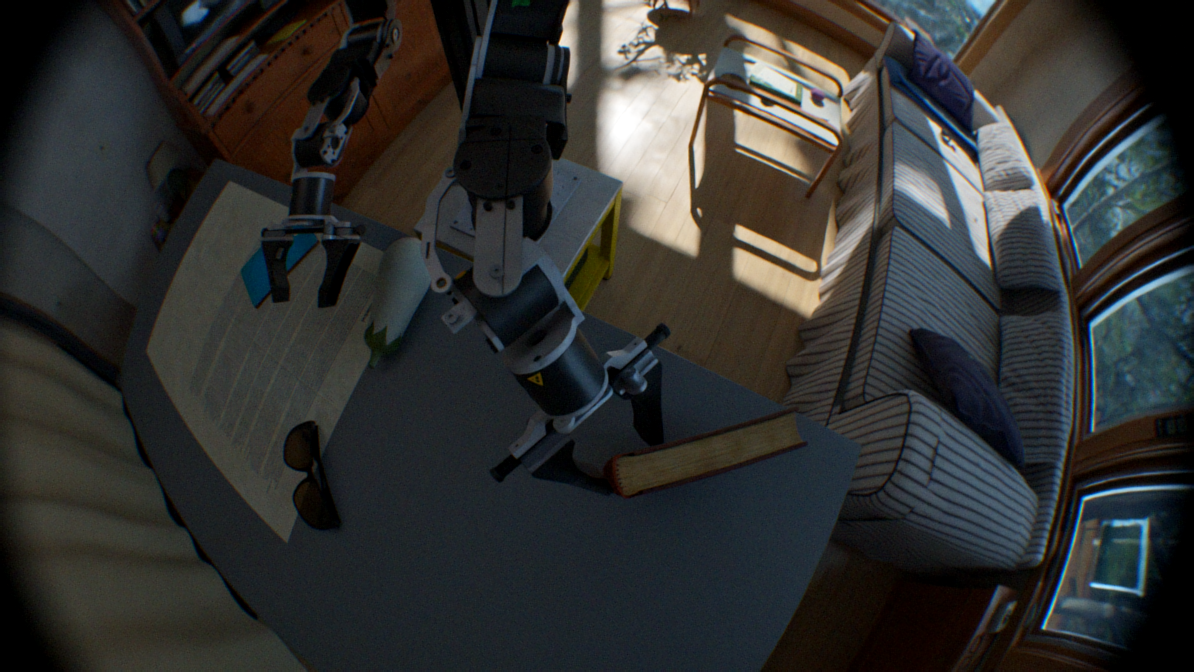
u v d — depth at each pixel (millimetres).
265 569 461
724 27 1858
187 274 614
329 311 578
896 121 1188
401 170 1541
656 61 1725
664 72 1699
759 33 1860
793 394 1209
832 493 499
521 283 257
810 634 1041
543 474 330
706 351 1318
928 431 588
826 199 1495
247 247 621
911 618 818
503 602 468
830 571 1105
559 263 882
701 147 1555
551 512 501
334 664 422
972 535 535
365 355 558
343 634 441
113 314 852
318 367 554
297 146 391
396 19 446
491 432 530
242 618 402
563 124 291
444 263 597
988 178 1038
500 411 537
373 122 1379
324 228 409
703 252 1417
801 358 1221
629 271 1396
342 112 431
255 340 567
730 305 1362
